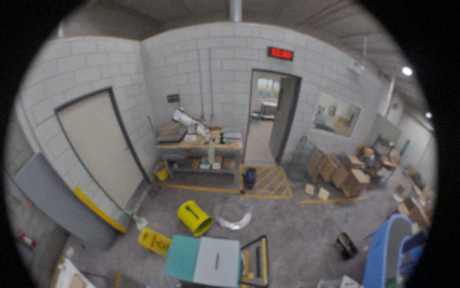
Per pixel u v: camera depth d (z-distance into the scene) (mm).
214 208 1984
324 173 2136
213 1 1705
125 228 1556
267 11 2031
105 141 1251
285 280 1054
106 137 1259
